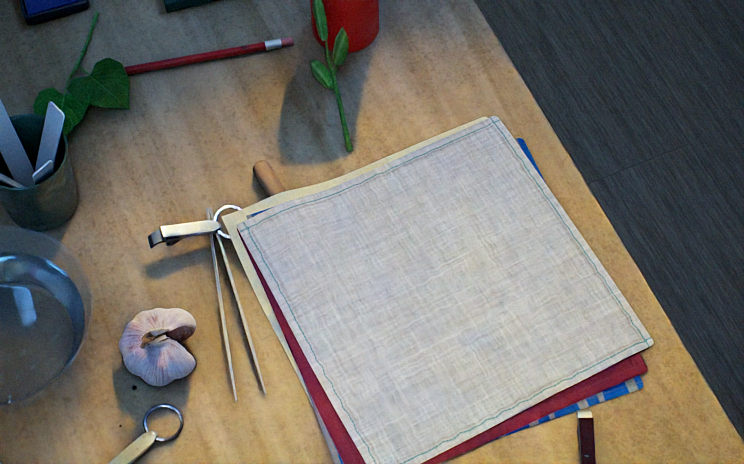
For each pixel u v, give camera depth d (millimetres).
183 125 1167
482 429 1031
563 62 2303
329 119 1169
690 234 2146
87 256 1109
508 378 1050
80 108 1161
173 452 1030
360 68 1193
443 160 1143
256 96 1181
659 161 2210
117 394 1052
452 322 1073
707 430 1033
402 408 1040
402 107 1174
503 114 1169
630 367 1055
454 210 1120
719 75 2288
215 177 1143
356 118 1169
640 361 1058
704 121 2245
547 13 2352
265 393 1045
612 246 1108
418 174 1137
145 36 1212
